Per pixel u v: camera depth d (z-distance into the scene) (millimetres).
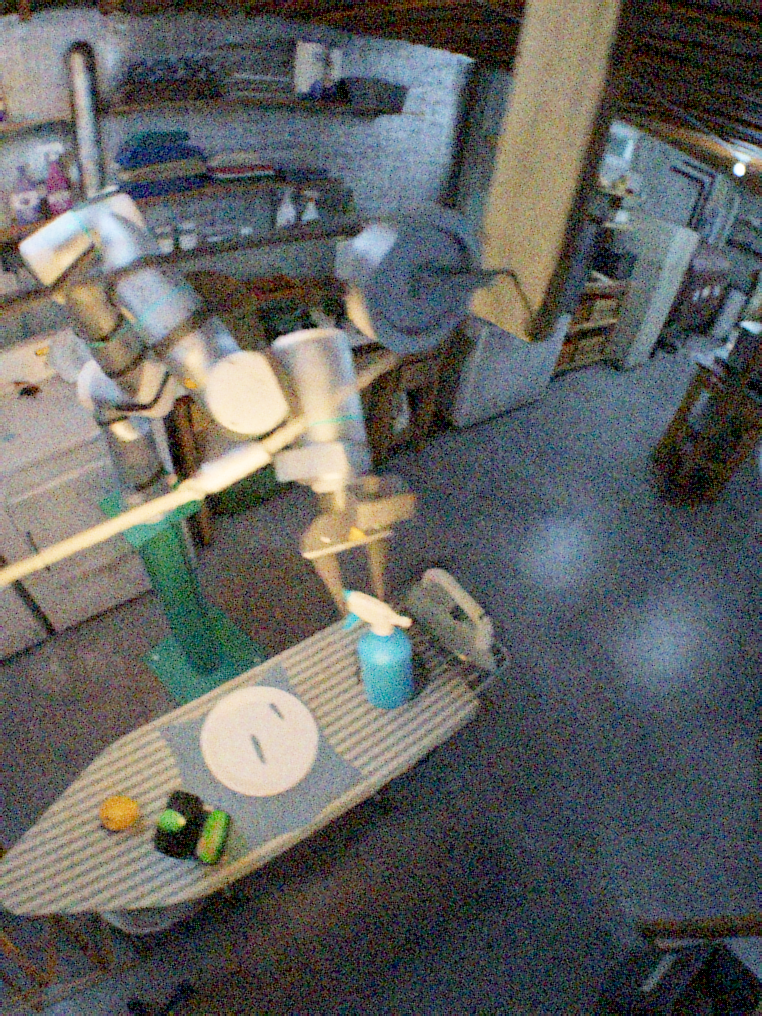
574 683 1998
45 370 1595
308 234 2203
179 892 657
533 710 1896
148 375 867
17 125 985
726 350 3005
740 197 4925
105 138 1382
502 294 434
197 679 1811
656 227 3307
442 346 2403
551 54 268
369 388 2360
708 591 2457
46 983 573
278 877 1353
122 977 1012
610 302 3754
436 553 2434
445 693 1004
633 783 1681
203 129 1598
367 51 1693
